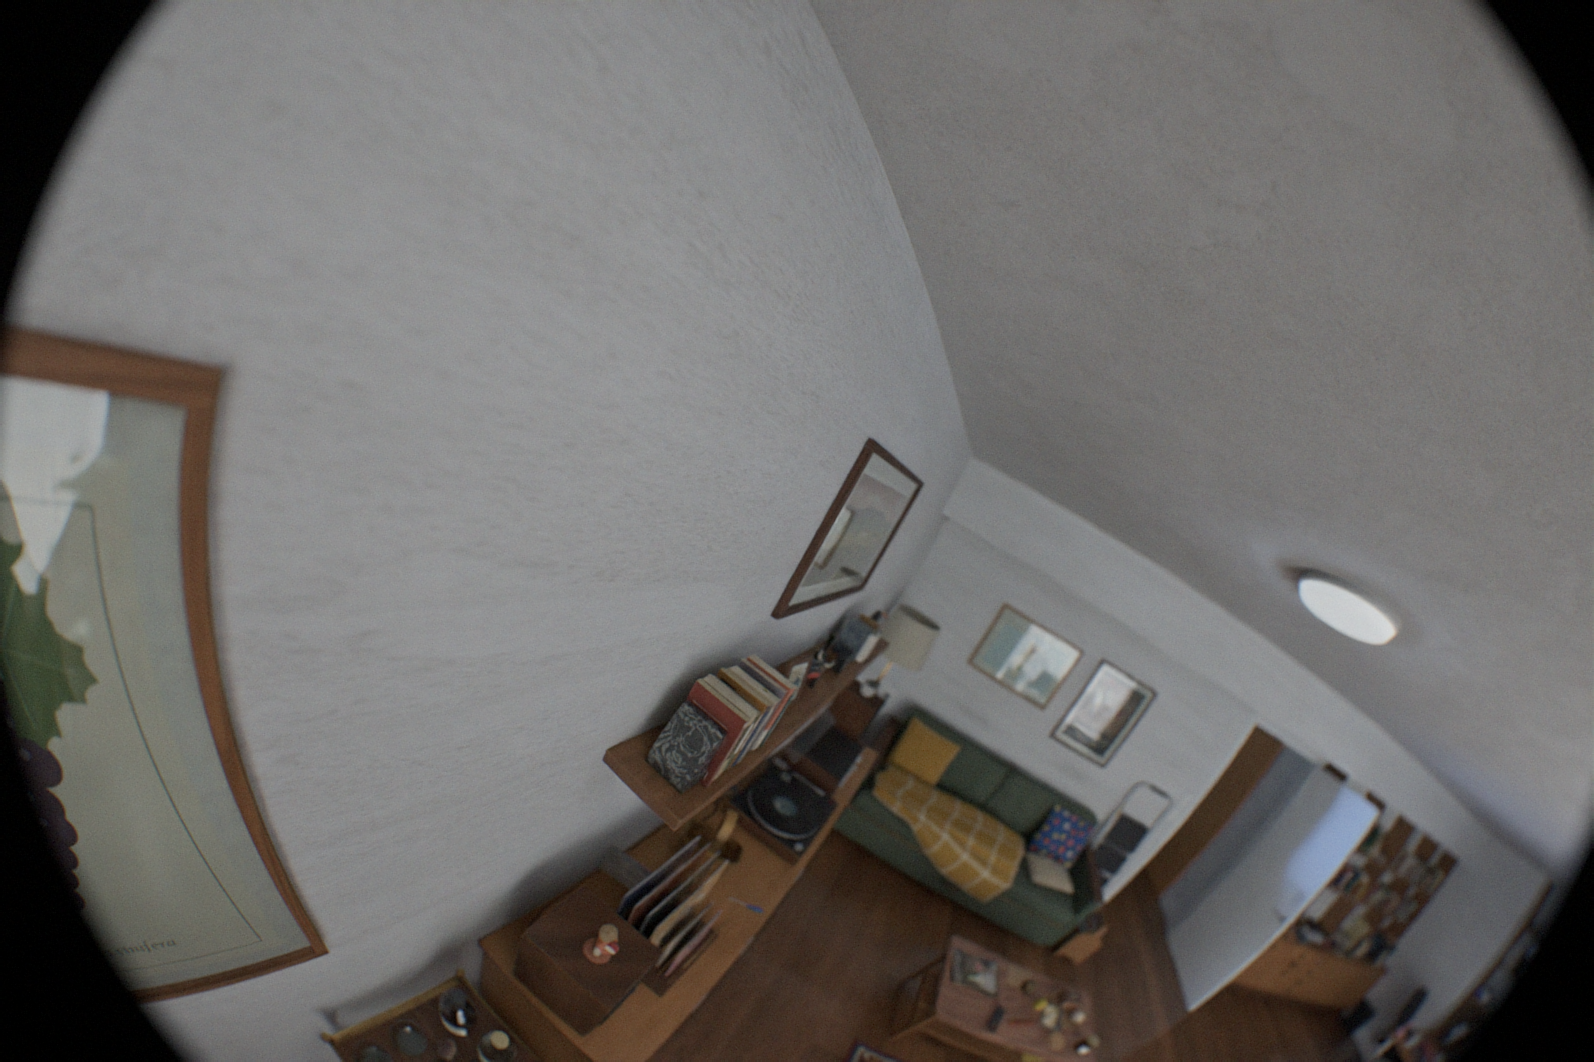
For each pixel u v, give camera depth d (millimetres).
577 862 904
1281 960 1406
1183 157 262
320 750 245
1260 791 2645
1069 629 3067
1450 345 141
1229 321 417
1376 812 1174
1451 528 261
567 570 486
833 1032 1244
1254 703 2032
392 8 78
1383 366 245
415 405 256
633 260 357
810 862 2335
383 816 333
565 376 366
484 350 286
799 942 1727
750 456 703
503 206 235
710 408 565
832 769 1953
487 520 362
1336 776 1836
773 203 450
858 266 662
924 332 1043
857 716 2346
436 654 360
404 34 98
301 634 217
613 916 695
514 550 406
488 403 312
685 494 613
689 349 480
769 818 1512
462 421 298
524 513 398
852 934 1892
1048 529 2659
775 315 570
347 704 271
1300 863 1584
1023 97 314
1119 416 935
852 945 1814
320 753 246
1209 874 2546
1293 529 735
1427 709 664
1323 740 1744
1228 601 1892
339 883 266
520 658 475
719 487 675
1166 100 218
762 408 662
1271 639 1914
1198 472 892
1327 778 1847
